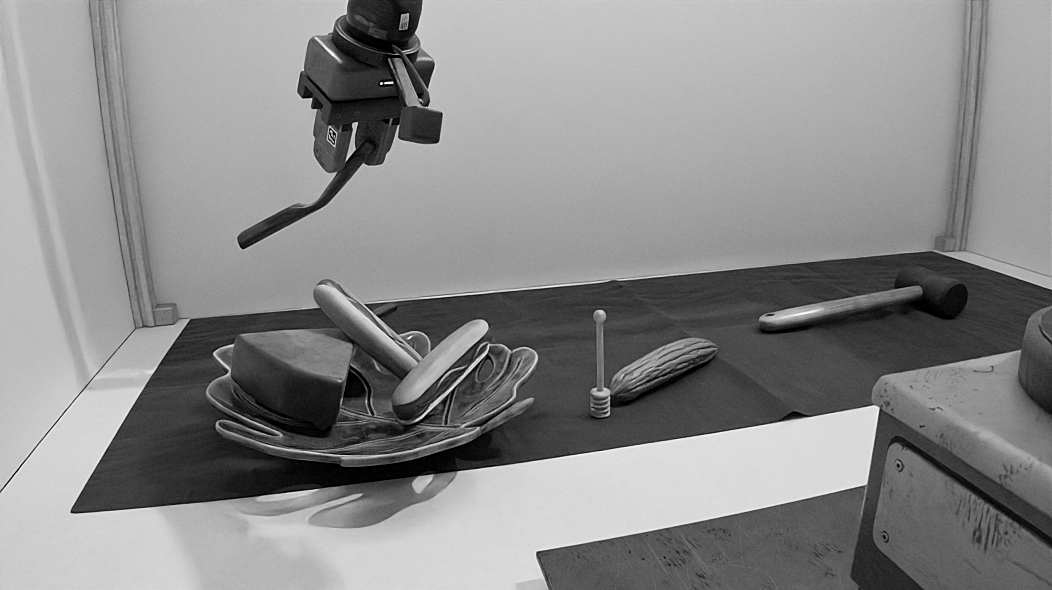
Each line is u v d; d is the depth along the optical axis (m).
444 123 1.044
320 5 0.959
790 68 1.147
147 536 0.509
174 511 0.543
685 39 1.093
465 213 1.087
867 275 1.151
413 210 1.068
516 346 0.888
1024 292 1.031
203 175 0.983
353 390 0.732
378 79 0.535
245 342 0.642
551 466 0.609
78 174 0.813
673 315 0.986
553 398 0.740
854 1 1.142
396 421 0.666
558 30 1.045
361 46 0.510
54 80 0.748
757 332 0.909
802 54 1.146
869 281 1.117
